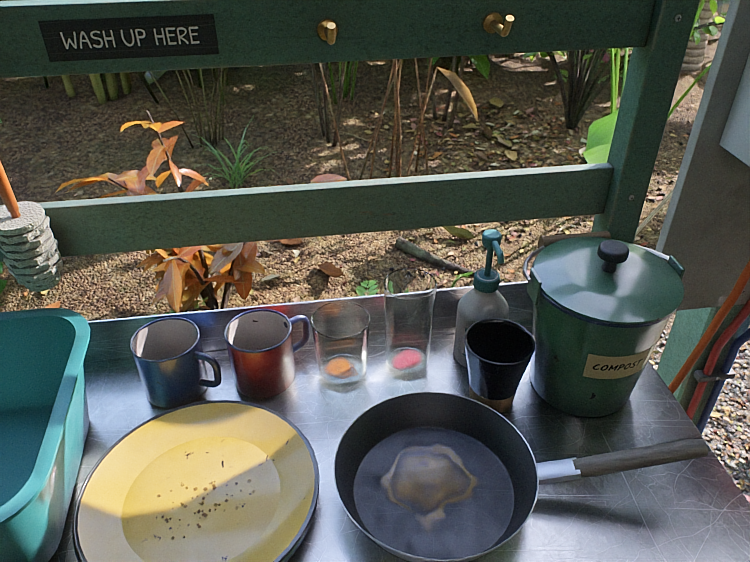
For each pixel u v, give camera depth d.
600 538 0.680
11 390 0.807
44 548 0.637
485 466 0.749
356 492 0.721
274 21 0.672
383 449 0.769
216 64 0.689
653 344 0.748
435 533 0.680
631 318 0.697
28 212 0.732
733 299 0.983
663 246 0.996
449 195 0.832
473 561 0.659
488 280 0.816
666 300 0.719
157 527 0.678
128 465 0.734
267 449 0.755
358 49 0.701
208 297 2.478
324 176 2.296
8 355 0.784
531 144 3.883
